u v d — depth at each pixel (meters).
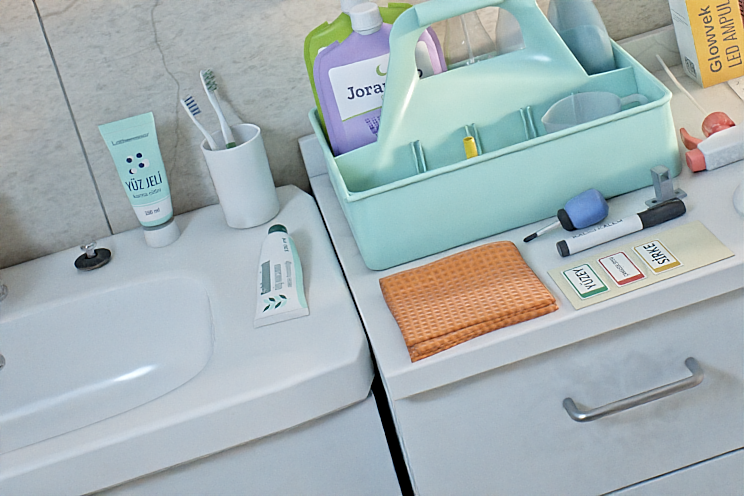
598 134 1.608
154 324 1.734
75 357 1.734
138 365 1.735
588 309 1.441
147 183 1.778
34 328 1.724
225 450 1.475
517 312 1.449
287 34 1.835
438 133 1.699
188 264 1.734
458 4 1.651
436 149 1.704
